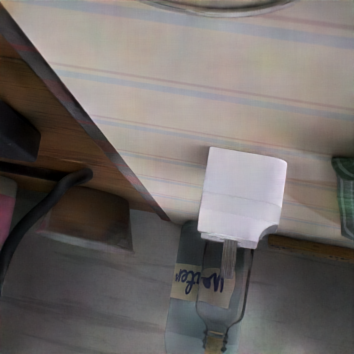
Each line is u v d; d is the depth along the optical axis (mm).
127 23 192
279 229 529
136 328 666
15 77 305
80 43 215
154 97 256
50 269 687
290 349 645
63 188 435
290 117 246
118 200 594
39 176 534
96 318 672
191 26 185
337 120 239
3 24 218
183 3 172
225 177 308
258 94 229
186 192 448
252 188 306
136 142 335
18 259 693
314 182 342
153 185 447
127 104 272
